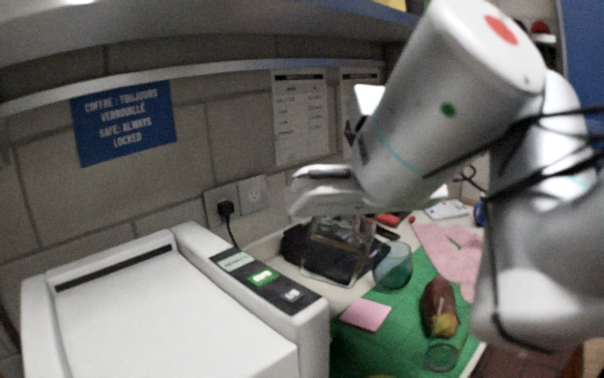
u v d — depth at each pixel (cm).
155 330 35.2
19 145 40.0
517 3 120.6
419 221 94.6
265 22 54.2
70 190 48.3
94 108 48.5
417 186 26.2
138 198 58.0
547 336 11.6
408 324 54.1
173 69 56.9
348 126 40.5
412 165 24.1
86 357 28.9
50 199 45.7
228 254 46.1
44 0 19.8
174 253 54.1
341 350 50.4
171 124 59.6
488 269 16.4
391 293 63.9
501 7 129.1
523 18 121.6
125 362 29.3
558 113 12.9
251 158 74.7
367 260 73.6
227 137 69.4
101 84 48.0
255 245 77.5
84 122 47.8
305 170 35.1
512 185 16.5
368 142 27.7
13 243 41.0
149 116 56.2
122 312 38.1
